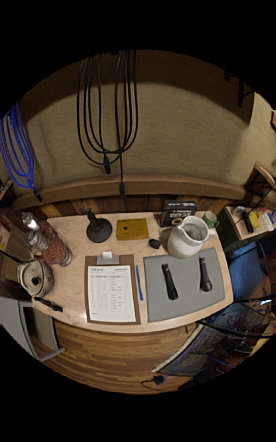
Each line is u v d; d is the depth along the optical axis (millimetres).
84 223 540
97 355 452
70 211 546
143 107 187
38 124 125
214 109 151
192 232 456
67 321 247
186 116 204
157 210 613
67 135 218
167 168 387
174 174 413
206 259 449
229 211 564
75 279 374
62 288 338
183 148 310
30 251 224
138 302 346
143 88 127
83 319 273
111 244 484
